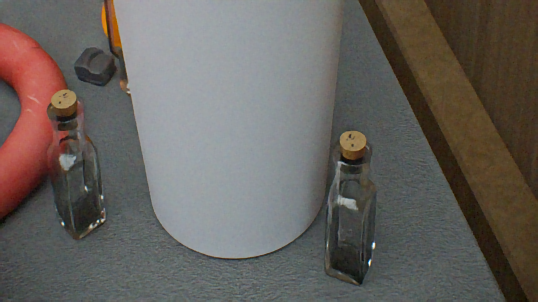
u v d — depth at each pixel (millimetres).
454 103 872
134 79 478
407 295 494
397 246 515
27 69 578
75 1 665
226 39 434
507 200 794
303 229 520
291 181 492
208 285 502
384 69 609
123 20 461
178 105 461
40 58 582
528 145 794
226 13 426
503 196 797
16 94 604
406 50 923
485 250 799
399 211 531
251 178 481
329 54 471
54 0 666
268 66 446
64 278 508
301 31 445
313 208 520
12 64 588
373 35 631
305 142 485
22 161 531
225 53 438
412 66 910
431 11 976
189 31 434
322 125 493
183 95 456
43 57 584
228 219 495
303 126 478
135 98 488
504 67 827
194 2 425
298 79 459
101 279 507
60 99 493
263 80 449
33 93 564
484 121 856
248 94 452
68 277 508
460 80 892
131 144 572
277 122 466
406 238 519
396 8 965
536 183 801
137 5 442
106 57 610
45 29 645
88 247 521
